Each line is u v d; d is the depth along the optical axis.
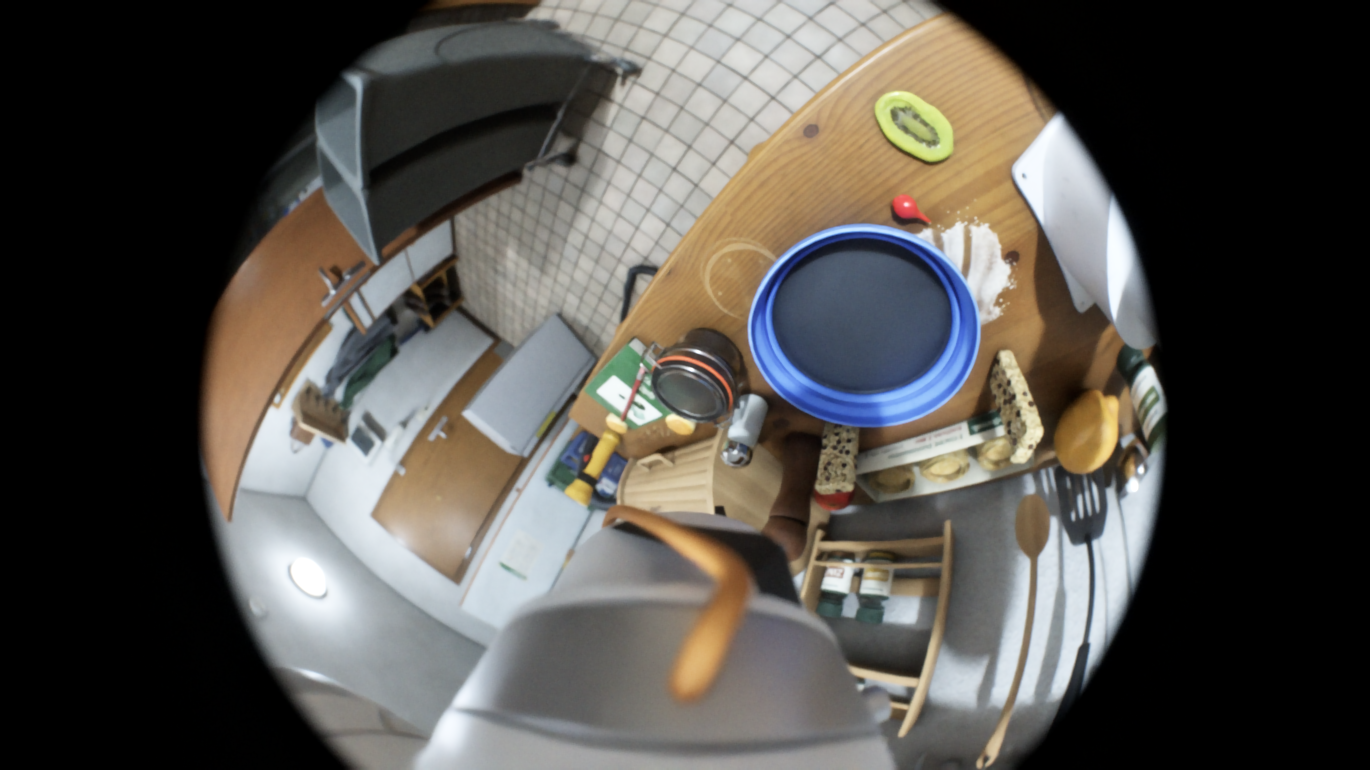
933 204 0.096
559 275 1.420
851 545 0.334
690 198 0.856
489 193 0.828
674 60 0.416
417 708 0.455
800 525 0.273
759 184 0.142
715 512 0.112
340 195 0.232
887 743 0.124
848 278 0.165
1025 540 0.129
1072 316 0.061
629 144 0.727
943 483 0.238
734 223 0.173
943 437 0.212
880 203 0.116
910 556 0.284
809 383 0.253
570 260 1.302
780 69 0.367
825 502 0.339
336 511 1.083
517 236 1.257
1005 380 0.122
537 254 1.333
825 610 0.309
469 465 1.912
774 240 0.172
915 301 0.149
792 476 0.312
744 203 0.157
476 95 0.237
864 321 0.182
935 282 0.131
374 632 0.678
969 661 0.127
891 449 0.268
